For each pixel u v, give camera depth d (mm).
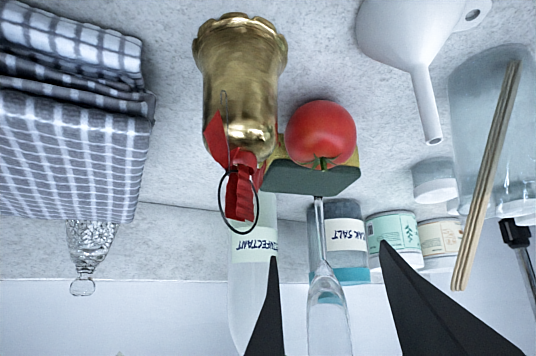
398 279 159
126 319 408
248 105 166
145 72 215
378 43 175
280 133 294
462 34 196
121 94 175
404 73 226
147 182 387
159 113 258
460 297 773
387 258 169
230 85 169
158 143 302
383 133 302
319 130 222
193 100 245
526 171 405
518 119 290
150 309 426
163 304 436
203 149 317
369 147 327
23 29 156
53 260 375
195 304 457
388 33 167
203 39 184
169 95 238
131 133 175
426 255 594
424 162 367
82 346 377
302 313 540
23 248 365
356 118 277
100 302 400
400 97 252
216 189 417
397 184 428
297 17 180
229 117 163
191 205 473
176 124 274
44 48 162
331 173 299
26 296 366
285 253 540
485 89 247
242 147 169
